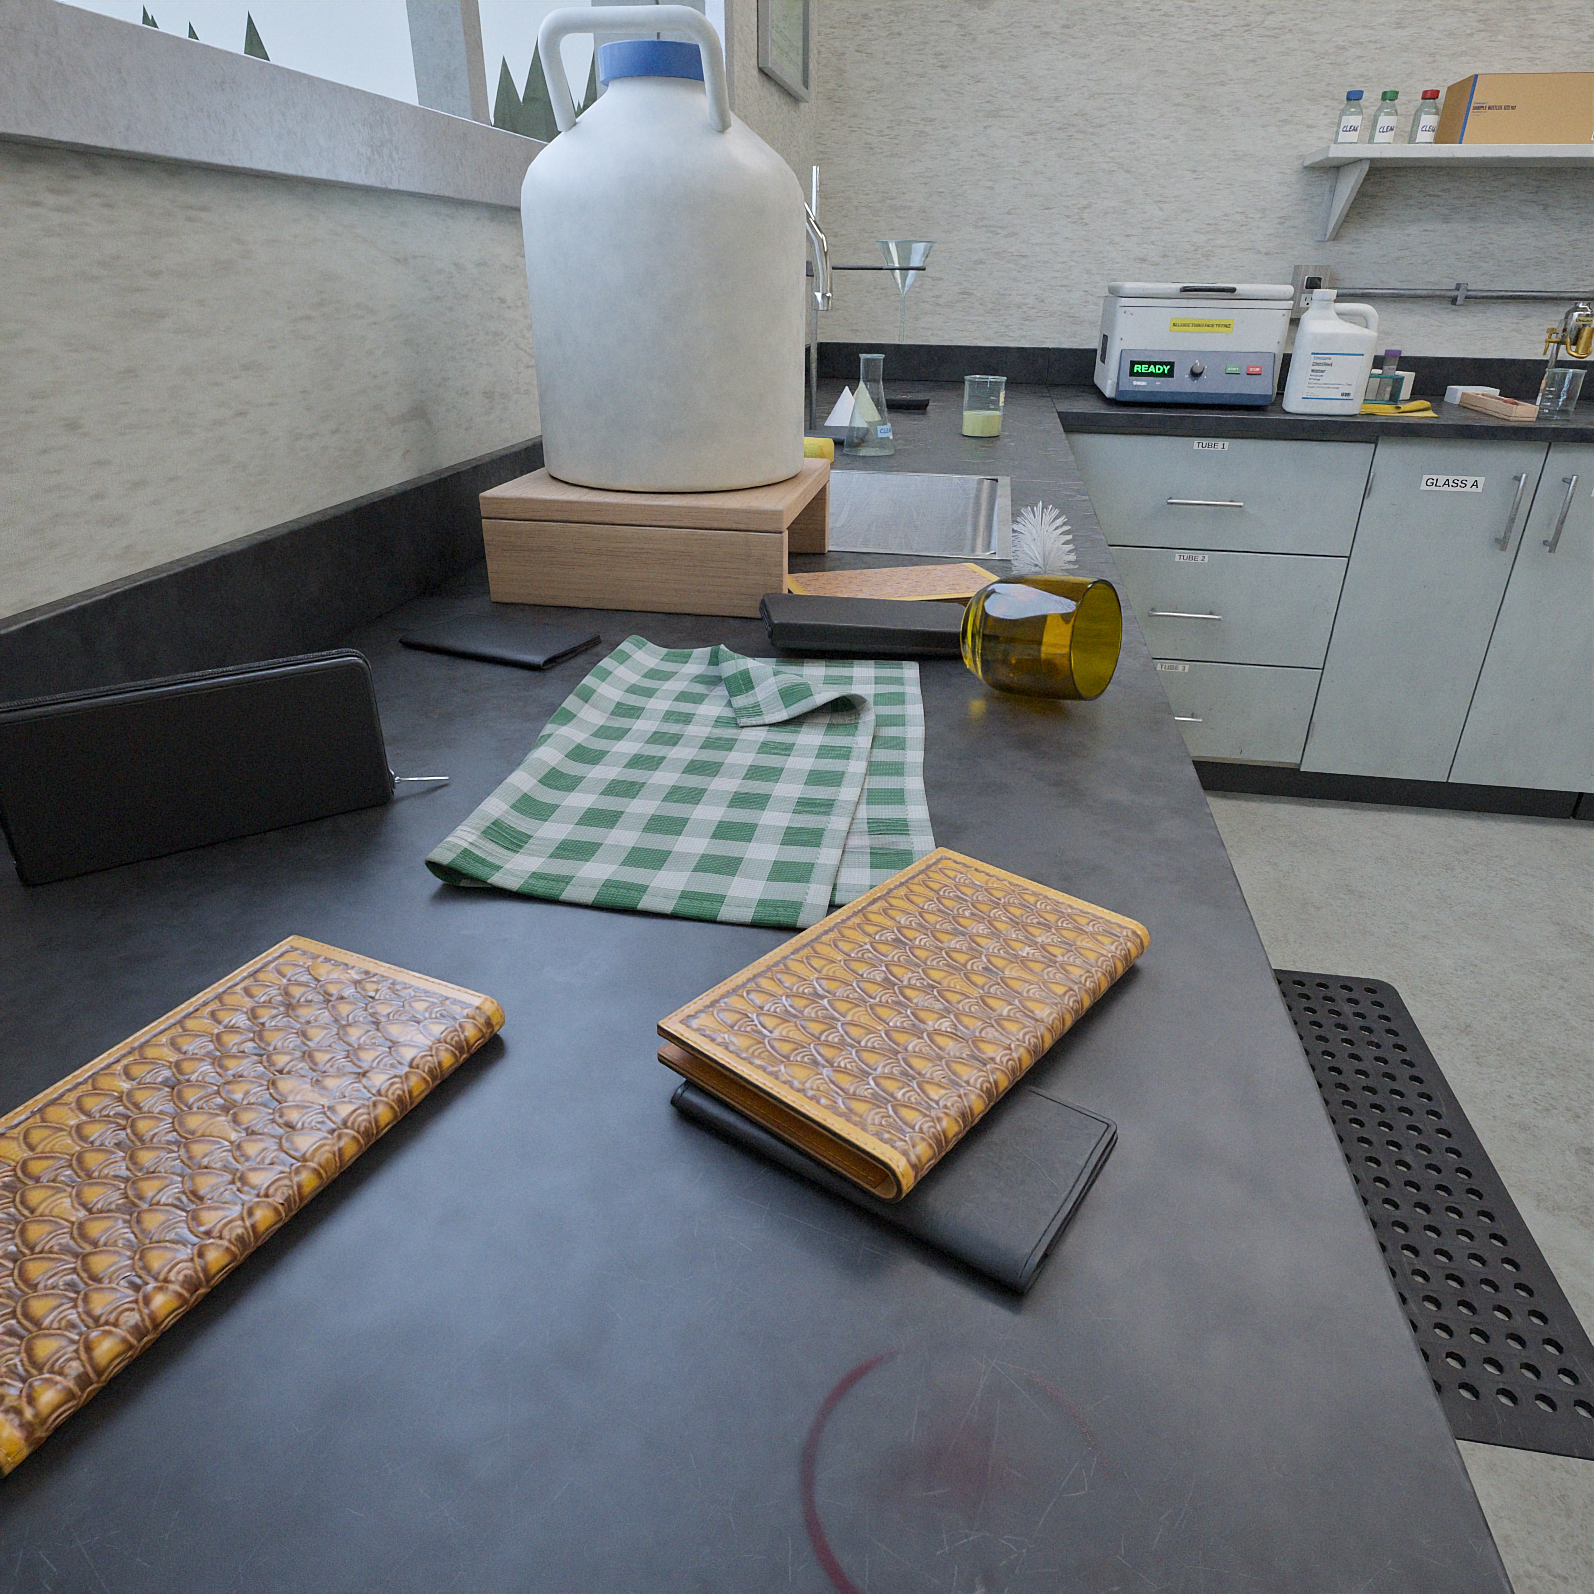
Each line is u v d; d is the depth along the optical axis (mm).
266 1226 298
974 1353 276
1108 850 520
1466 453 2185
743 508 822
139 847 493
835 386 2654
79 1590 224
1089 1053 383
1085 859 511
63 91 527
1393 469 2220
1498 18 2335
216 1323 281
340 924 452
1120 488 2323
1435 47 2374
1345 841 2432
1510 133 2262
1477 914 2158
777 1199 321
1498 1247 1396
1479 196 2477
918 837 526
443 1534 235
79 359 575
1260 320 2237
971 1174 321
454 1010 376
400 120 817
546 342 846
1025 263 2688
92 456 588
